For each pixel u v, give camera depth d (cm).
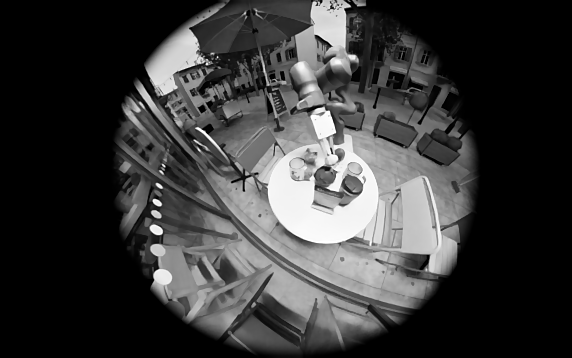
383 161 137.1
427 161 116.7
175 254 23.7
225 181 157.9
